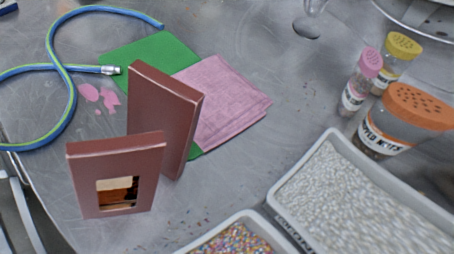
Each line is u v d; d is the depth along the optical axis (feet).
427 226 0.873
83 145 0.913
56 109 1.688
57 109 1.688
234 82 1.740
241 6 2.368
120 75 1.860
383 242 0.830
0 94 1.773
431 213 0.874
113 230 1.115
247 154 1.372
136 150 0.899
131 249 1.018
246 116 1.541
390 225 0.861
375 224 0.862
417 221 0.879
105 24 2.264
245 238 0.894
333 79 1.662
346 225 0.858
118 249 1.022
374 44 1.755
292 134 1.410
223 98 1.654
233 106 1.602
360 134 1.136
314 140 1.328
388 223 0.864
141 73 1.148
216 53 1.980
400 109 0.943
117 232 1.104
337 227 0.853
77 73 1.901
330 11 2.223
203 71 1.824
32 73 1.907
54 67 1.903
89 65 1.883
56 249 3.246
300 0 2.395
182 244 1.007
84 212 1.118
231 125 1.504
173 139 1.176
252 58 1.918
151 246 1.022
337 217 0.875
